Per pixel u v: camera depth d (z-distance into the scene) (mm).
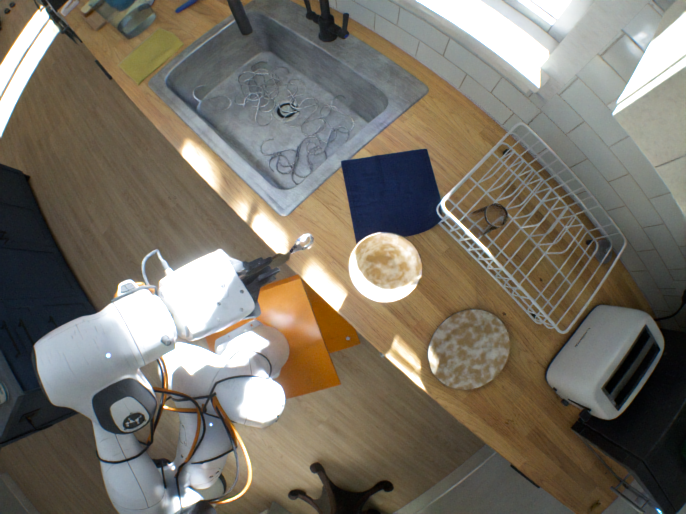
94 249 1692
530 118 620
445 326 676
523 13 496
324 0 611
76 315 1392
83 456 1569
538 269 692
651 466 356
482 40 495
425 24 610
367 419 1549
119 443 380
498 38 494
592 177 588
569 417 651
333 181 728
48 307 1226
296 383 869
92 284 1673
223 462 538
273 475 1533
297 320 885
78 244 1701
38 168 1780
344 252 713
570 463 634
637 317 498
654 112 138
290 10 780
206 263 406
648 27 231
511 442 654
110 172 1733
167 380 457
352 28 767
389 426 1541
